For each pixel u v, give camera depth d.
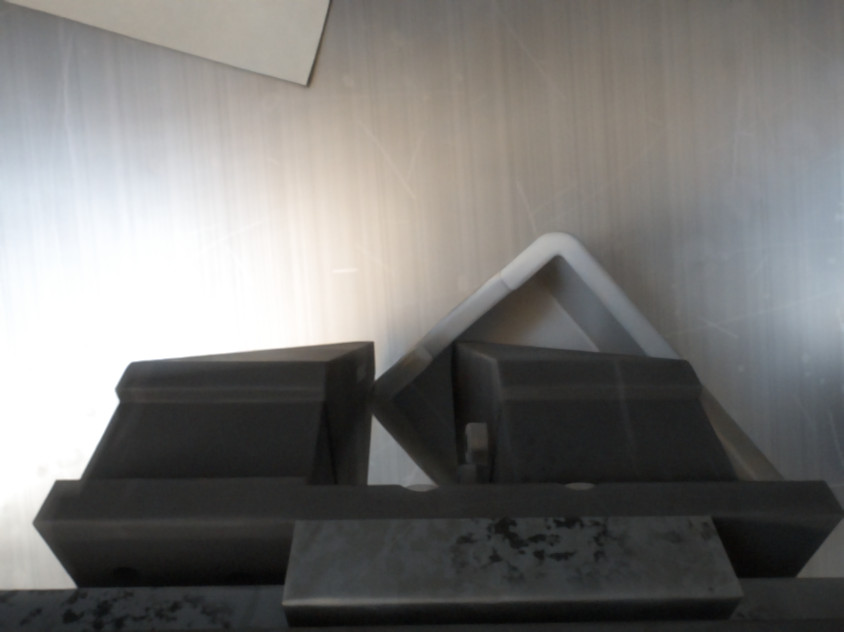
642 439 0.070
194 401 0.073
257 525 0.058
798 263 0.191
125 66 0.187
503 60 0.187
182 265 0.190
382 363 0.192
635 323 0.140
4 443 0.192
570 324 0.187
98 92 0.187
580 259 0.139
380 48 0.187
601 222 0.190
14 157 0.188
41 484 0.193
